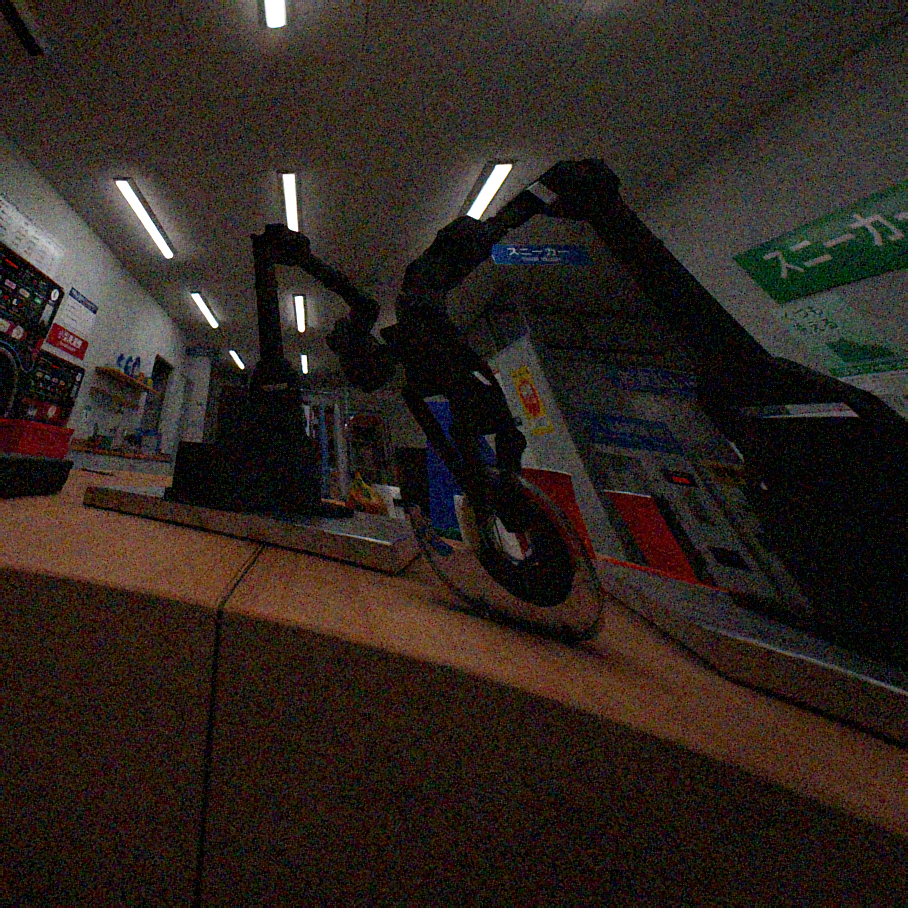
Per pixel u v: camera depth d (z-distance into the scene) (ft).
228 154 8.287
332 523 1.243
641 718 0.501
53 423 9.339
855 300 5.535
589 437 9.129
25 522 1.028
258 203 9.699
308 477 1.598
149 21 5.946
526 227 9.385
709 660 0.771
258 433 1.679
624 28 5.392
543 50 5.728
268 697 0.532
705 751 0.474
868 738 0.661
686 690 0.630
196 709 0.537
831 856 0.443
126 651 0.581
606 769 0.472
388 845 0.464
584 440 9.108
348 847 0.466
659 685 0.620
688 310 1.398
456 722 0.499
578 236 9.476
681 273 1.439
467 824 0.464
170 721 0.536
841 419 1.106
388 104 6.779
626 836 0.452
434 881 0.450
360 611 0.660
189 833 0.488
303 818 0.480
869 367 5.478
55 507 1.325
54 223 9.974
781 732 0.581
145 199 10.079
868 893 0.434
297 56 6.181
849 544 1.003
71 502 1.486
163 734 0.531
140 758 0.524
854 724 0.685
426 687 0.516
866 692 0.691
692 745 0.477
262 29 5.864
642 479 9.821
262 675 0.543
